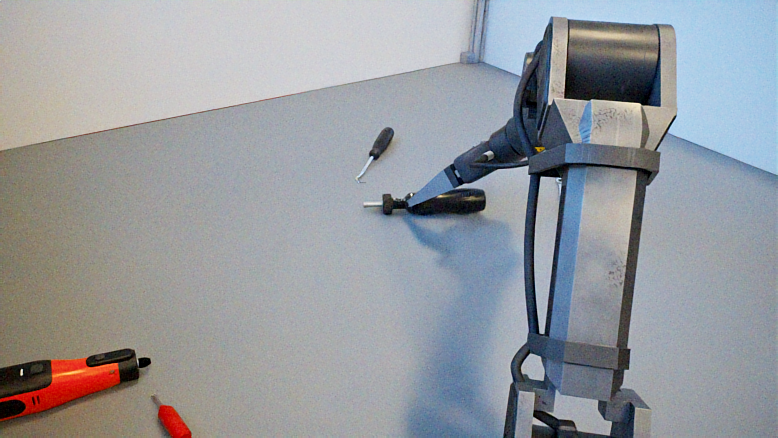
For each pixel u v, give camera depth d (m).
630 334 0.725
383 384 0.645
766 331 0.738
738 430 0.608
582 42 0.412
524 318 0.744
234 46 1.262
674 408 0.630
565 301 0.382
